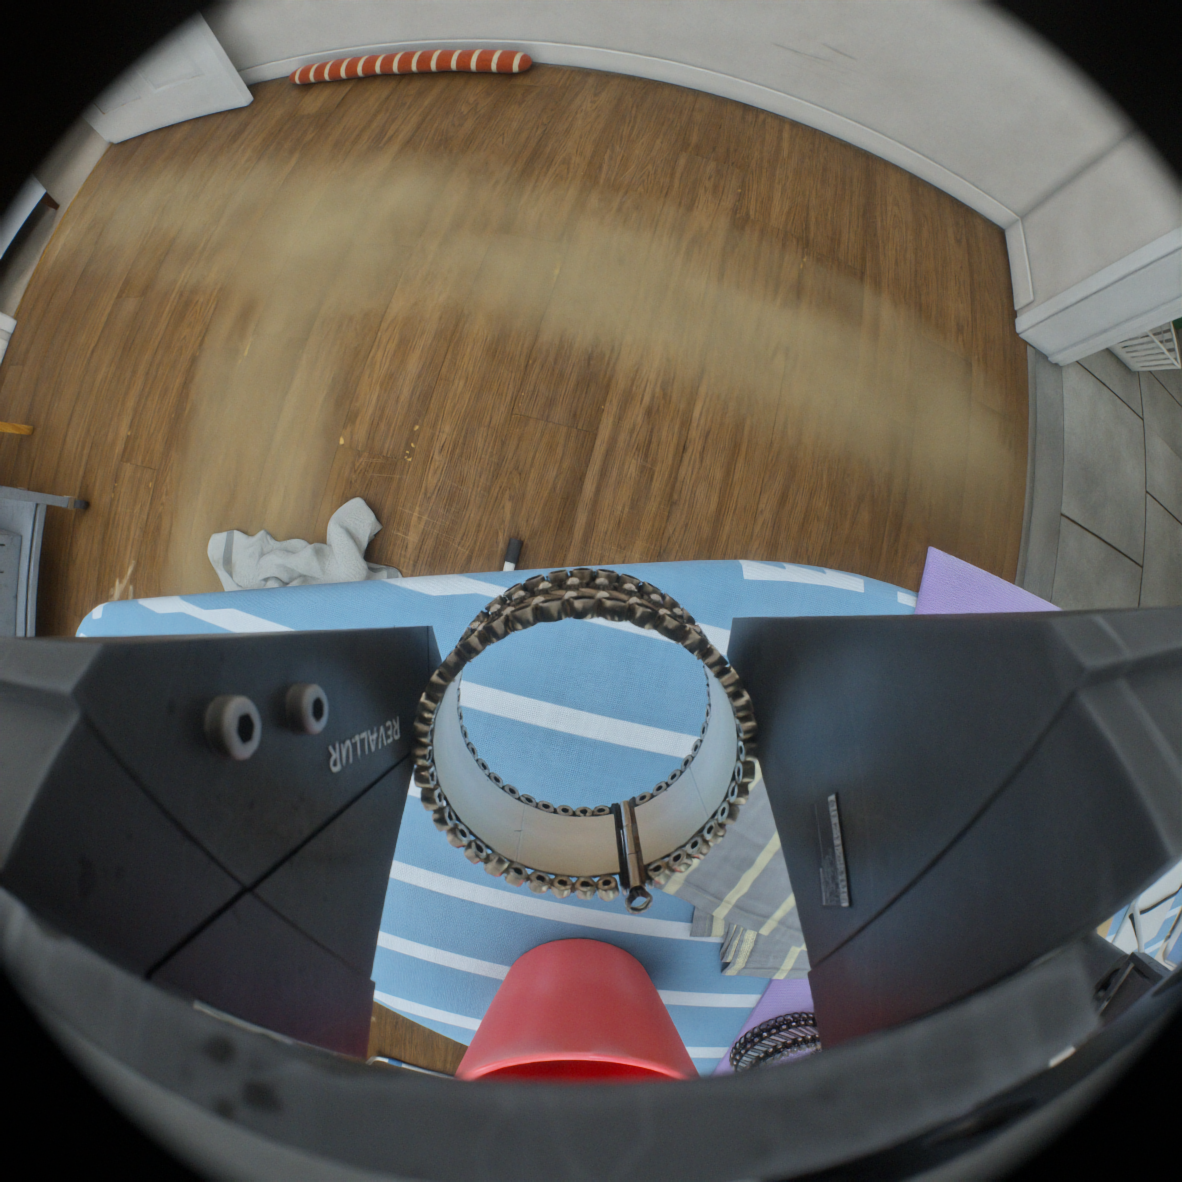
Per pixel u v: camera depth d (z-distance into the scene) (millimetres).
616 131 1112
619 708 232
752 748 97
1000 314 1186
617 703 232
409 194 1086
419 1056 1130
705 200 1130
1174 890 266
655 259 1126
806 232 1146
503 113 1093
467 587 229
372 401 1097
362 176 1075
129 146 984
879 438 1164
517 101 1094
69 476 1036
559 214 1111
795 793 77
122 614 216
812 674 72
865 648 56
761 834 229
